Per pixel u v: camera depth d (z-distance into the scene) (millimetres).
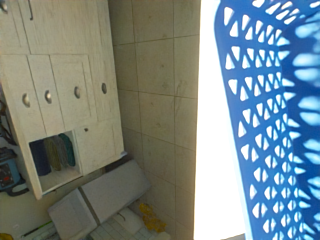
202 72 223
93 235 2008
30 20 1191
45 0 1236
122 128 1995
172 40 1289
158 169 1768
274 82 148
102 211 1529
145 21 1405
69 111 1490
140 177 1875
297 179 178
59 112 1428
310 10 134
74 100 1503
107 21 1659
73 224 1456
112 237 1992
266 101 134
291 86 163
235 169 99
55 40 1323
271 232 126
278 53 163
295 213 167
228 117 94
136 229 2064
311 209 177
